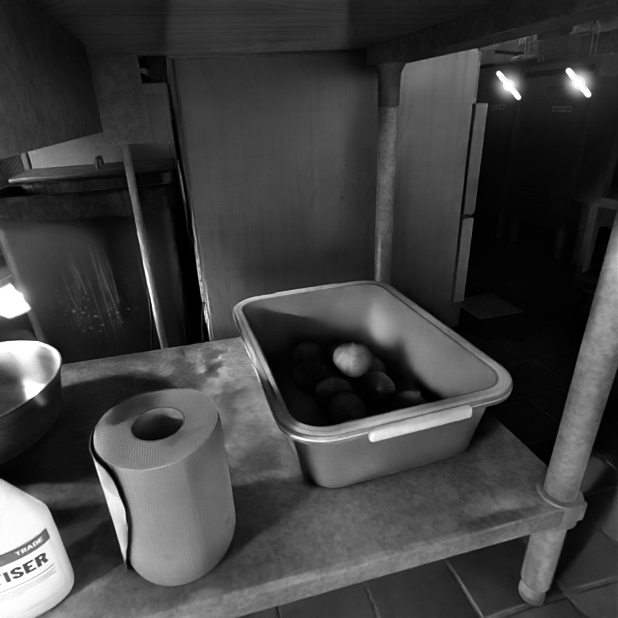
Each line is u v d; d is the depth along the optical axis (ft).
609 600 2.372
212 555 1.780
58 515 2.098
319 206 3.568
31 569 1.588
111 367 3.324
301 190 3.481
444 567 2.569
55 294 4.005
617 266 1.554
